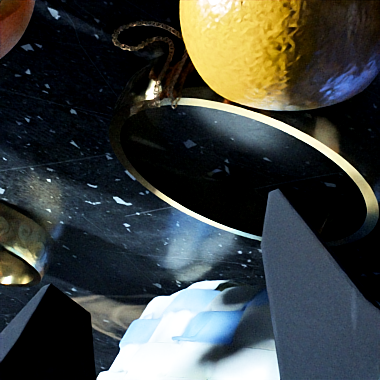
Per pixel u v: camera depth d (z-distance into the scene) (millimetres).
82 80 196
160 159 206
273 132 192
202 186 213
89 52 185
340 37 117
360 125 173
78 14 174
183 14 127
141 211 250
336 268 91
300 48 117
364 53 121
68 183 248
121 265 295
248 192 217
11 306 381
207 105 165
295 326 84
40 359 120
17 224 275
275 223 110
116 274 304
